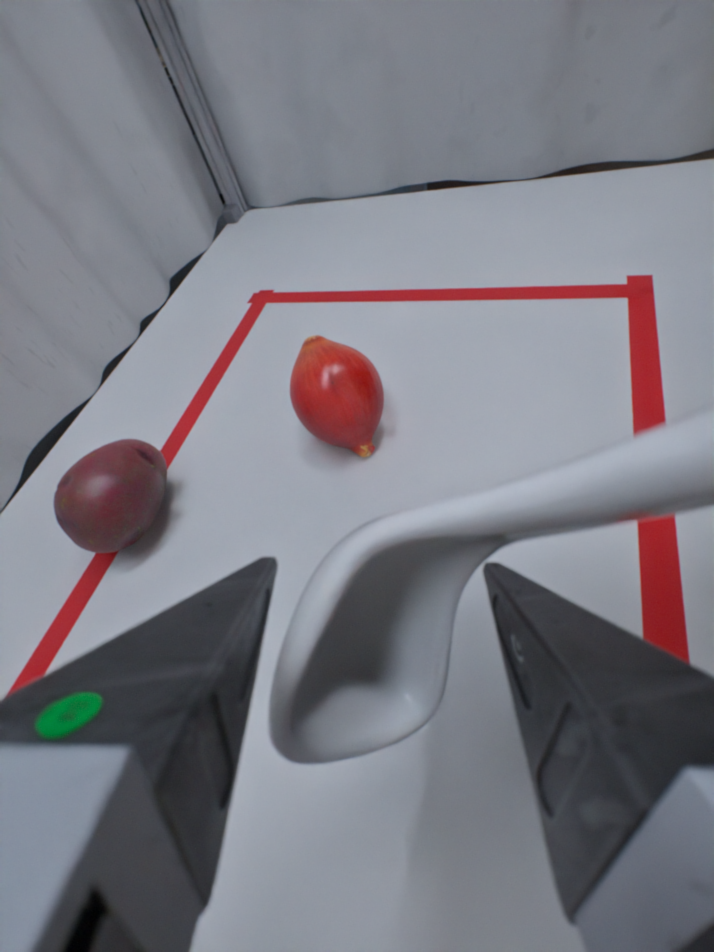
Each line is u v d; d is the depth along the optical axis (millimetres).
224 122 540
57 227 397
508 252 428
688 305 338
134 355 468
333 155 534
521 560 254
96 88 422
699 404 287
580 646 68
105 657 63
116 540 283
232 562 296
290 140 543
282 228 563
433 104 480
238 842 208
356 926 183
